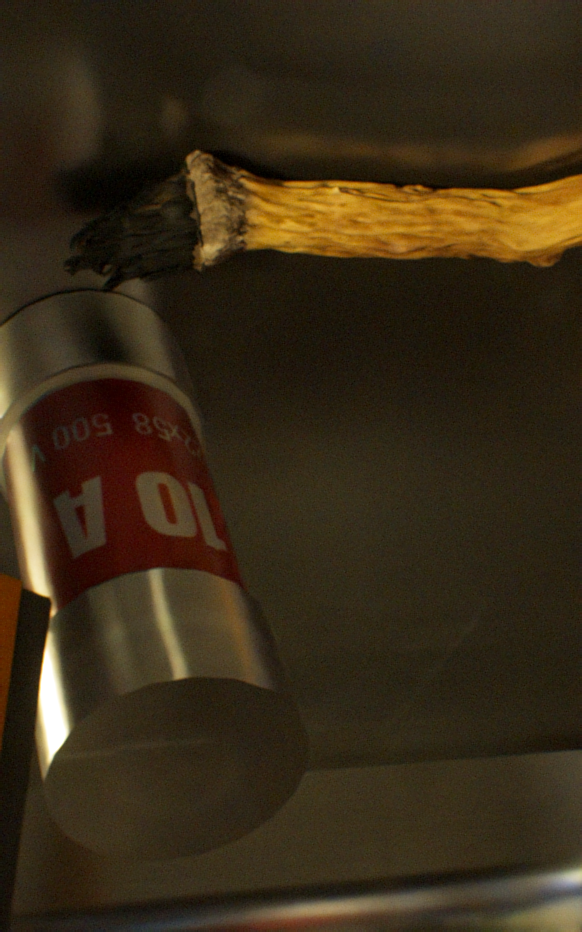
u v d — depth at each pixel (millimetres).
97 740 139
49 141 170
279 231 172
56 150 170
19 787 83
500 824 243
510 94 179
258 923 231
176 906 229
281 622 218
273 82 171
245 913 231
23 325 179
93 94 168
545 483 214
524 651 232
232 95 171
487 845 242
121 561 149
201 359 190
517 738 243
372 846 238
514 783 245
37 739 144
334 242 175
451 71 175
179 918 228
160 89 169
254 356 192
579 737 246
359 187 177
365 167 180
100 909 226
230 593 148
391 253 178
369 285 189
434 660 229
